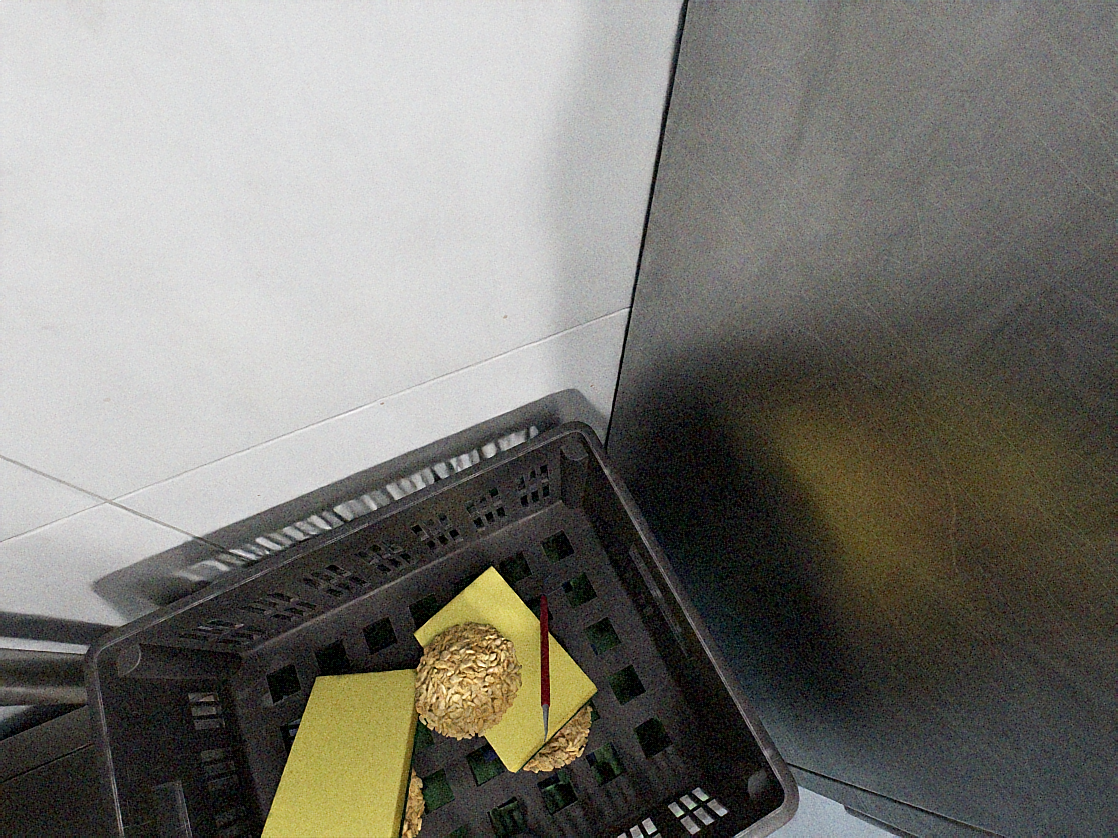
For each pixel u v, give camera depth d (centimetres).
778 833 74.6
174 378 28.4
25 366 24.1
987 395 16.0
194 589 51.7
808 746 39.4
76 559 39.0
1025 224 13.3
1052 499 15.3
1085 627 15.7
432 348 35.3
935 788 26.1
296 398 33.9
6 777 56.1
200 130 19.1
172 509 38.7
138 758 36.4
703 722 47.0
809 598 31.1
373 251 26.8
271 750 48.3
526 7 20.1
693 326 32.0
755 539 34.9
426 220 26.5
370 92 20.4
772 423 27.9
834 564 27.3
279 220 23.3
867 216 17.7
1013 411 15.5
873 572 24.5
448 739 48.7
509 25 20.4
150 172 19.6
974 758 22.6
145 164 19.3
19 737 57.6
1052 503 15.3
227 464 36.8
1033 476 15.6
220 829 40.8
